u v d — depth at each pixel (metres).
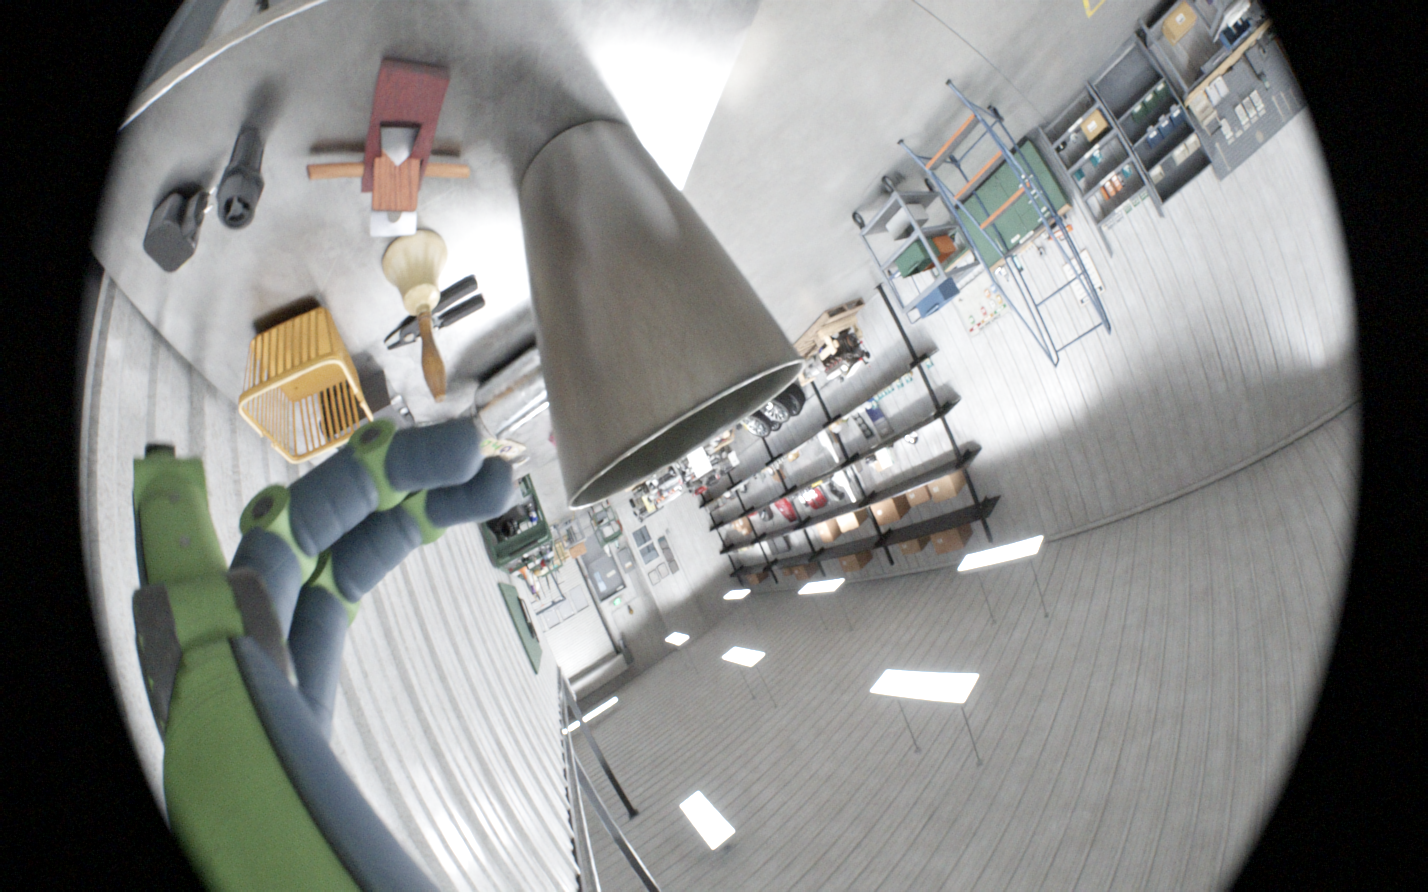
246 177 0.129
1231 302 2.032
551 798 1.229
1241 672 1.033
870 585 8.627
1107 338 3.659
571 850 1.106
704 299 0.334
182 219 0.106
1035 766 2.263
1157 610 2.334
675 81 0.382
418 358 0.506
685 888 3.177
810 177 2.481
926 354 6.185
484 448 0.895
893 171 2.941
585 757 7.733
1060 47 1.989
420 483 0.081
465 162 0.319
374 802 0.316
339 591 0.070
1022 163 3.529
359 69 0.177
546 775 1.429
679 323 0.321
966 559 4.804
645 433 0.304
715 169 1.969
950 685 2.964
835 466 8.868
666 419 0.304
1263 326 1.676
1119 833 1.171
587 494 0.418
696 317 0.326
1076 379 4.170
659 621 12.938
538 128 0.342
